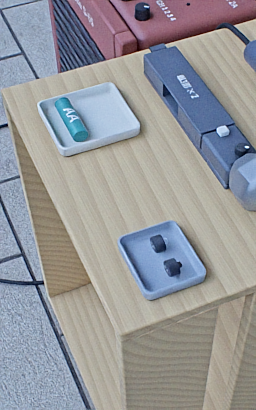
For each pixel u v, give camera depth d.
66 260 0.925
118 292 0.532
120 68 0.699
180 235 0.555
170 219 0.576
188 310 0.522
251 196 0.547
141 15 0.770
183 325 0.537
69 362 0.932
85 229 0.571
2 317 0.974
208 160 0.609
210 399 0.880
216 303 0.531
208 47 0.717
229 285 0.534
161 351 0.557
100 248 0.558
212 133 0.602
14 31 1.386
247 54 0.681
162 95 0.661
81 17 0.865
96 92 0.670
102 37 0.809
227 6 0.791
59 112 0.641
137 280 0.526
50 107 0.660
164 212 0.580
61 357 0.934
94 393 0.888
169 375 0.600
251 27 0.737
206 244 0.559
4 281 1.005
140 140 0.634
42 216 0.836
